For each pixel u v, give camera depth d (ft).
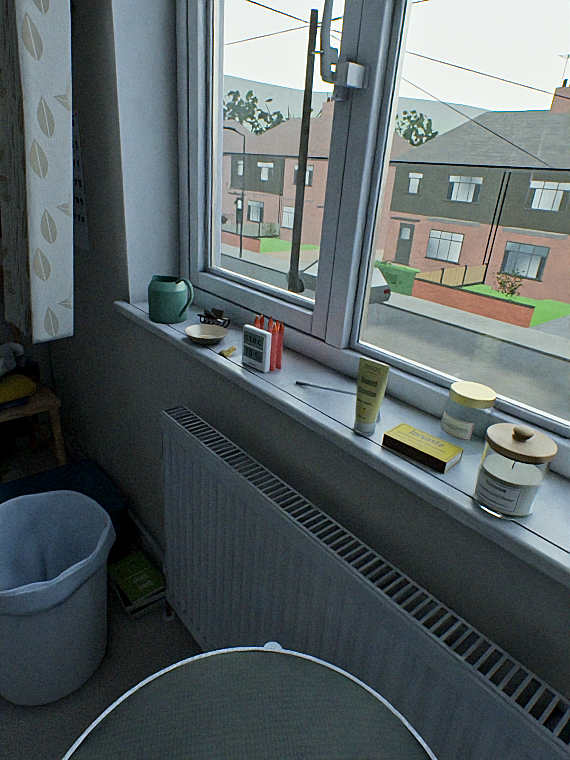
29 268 3.906
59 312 4.226
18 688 3.945
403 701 2.346
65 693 4.124
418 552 2.484
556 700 1.891
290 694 1.762
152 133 4.211
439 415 2.837
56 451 6.340
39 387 6.152
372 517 2.689
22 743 3.813
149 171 4.306
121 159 4.126
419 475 2.296
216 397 3.737
